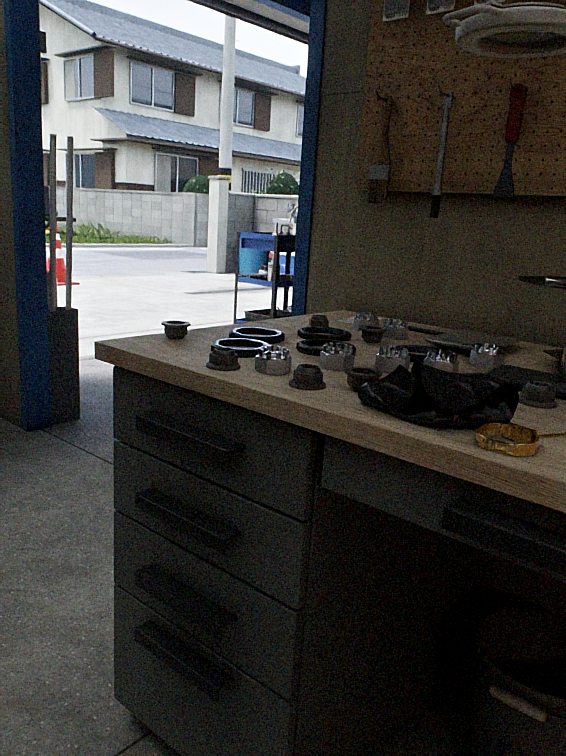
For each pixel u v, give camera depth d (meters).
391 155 1.402
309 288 1.634
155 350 1.012
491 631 1.195
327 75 1.506
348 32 1.454
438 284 1.401
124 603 1.148
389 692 1.154
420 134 1.352
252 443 0.875
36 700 1.279
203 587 0.992
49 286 2.695
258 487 0.880
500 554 0.662
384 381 0.802
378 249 1.486
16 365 2.708
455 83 1.287
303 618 0.889
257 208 9.982
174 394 0.969
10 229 2.571
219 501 0.938
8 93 2.417
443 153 1.291
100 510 2.075
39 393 2.728
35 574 1.703
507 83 1.222
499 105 1.261
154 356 0.972
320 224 1.582
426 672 1.272
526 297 1.282
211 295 7.276
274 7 4.089
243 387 0.842
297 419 0.788
